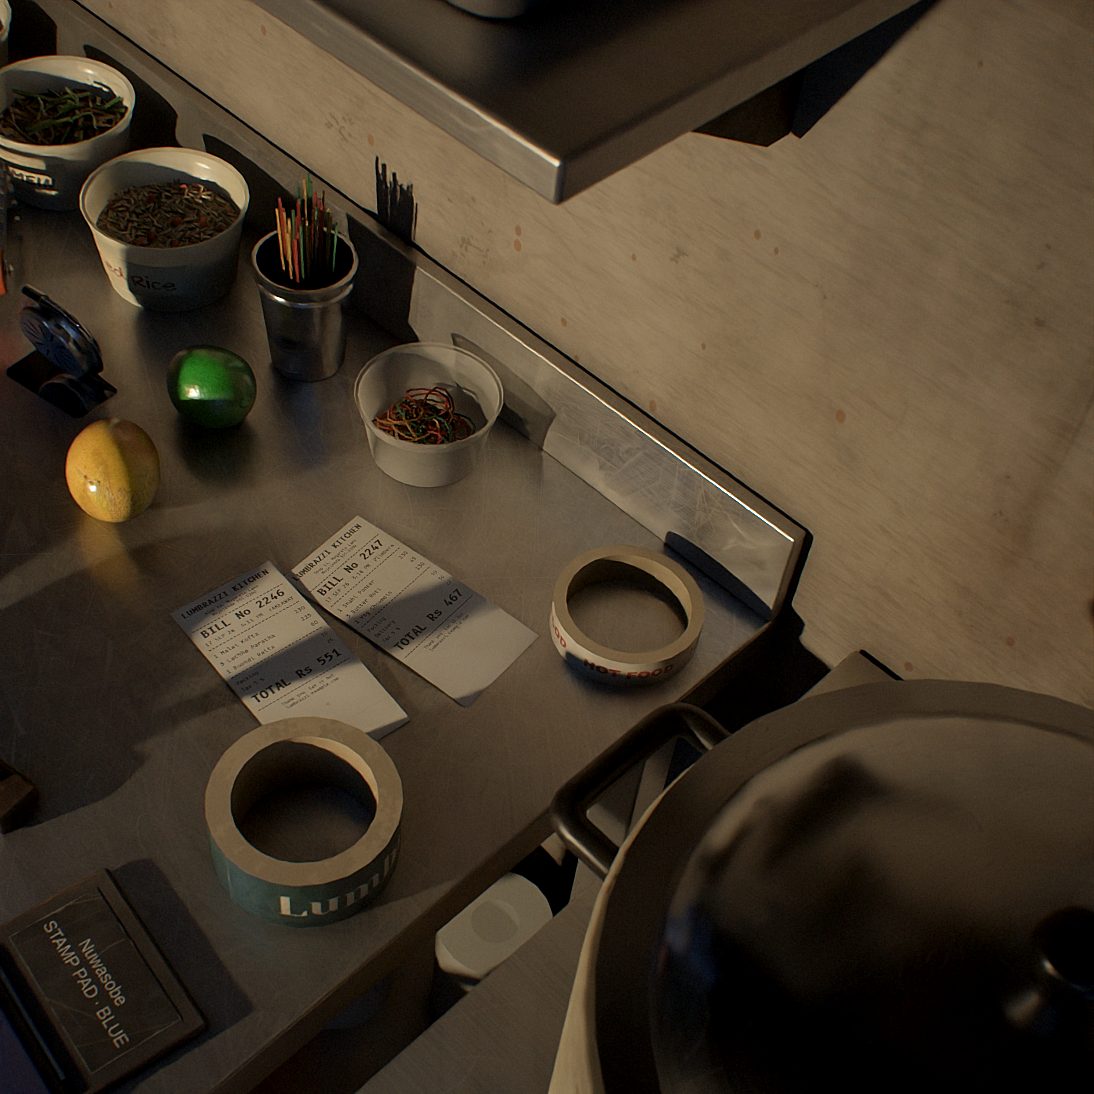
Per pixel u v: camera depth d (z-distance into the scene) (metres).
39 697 0.932
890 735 0.649
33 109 1.213
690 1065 0.559
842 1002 0.557
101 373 1.109
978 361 0.798
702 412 0.973
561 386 1.040
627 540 1.048
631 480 1.038
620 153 0.549
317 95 1.092
